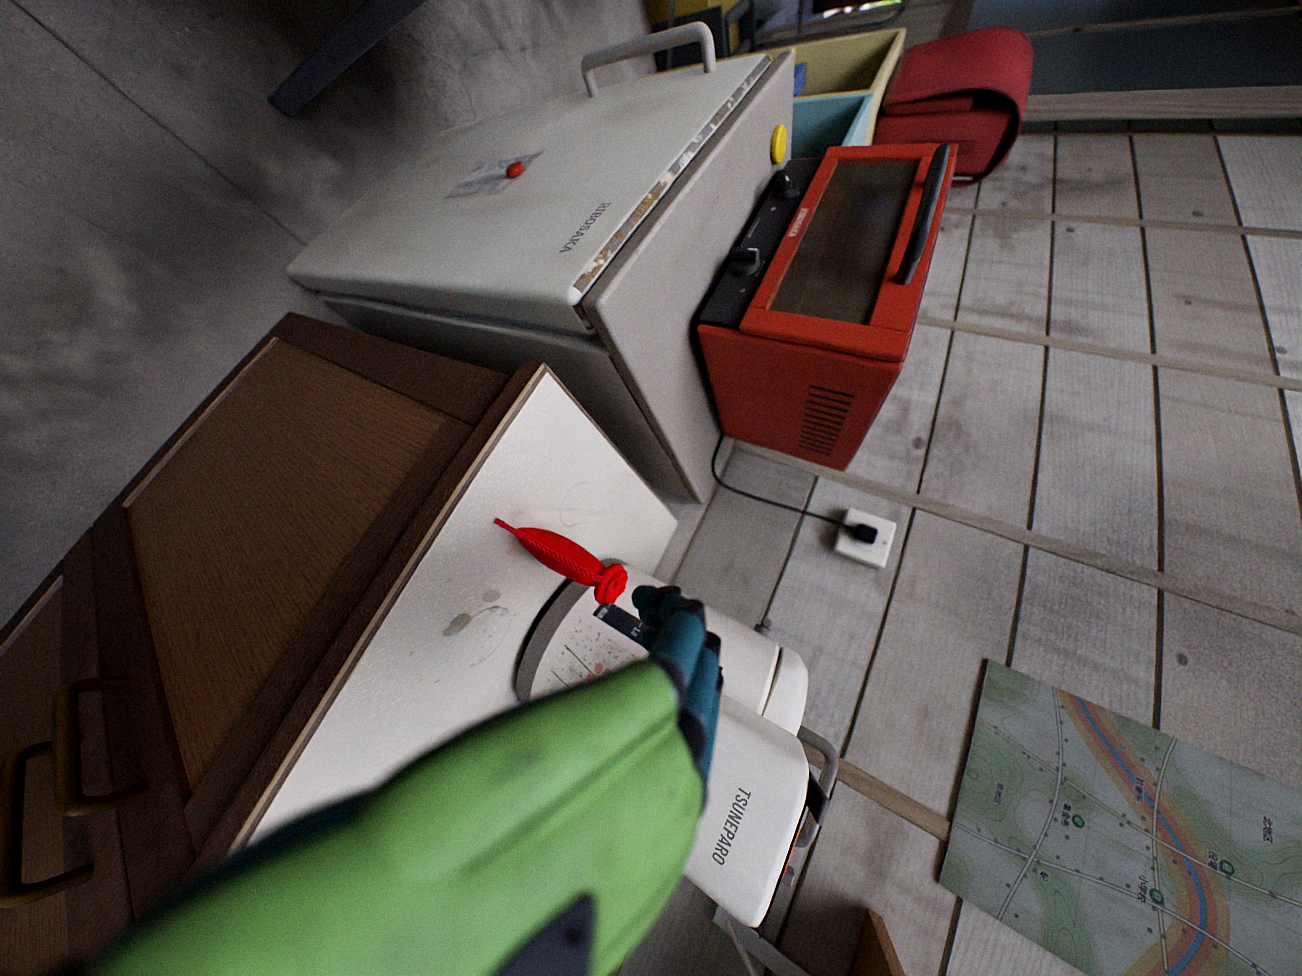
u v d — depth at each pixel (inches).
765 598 22.30
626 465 16.14
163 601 11.70
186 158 16.79
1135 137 30.78
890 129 29.44
